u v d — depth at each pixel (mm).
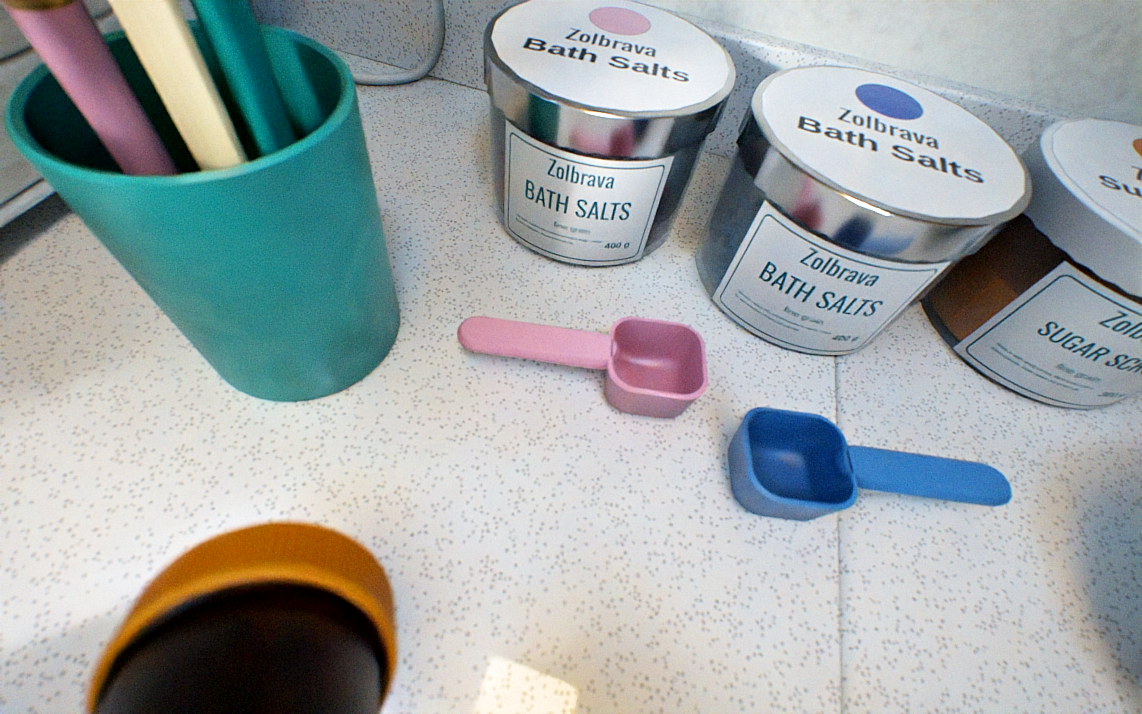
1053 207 173
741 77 251
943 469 159
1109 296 168
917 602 156
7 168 181
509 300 208
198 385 172
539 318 204
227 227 109
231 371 156
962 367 214
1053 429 200
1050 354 189
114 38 125
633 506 164
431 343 192
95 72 103
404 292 205
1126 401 213
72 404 163
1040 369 194
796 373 202
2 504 144
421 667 133
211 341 142
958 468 160
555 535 156
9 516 143
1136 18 203
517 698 131
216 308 128
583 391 187
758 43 238
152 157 119
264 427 166
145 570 139
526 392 184
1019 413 203
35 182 192
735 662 141
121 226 106
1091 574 167
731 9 242
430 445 168
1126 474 191
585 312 209
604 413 182
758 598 152
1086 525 177
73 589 134
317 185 117
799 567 158
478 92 297
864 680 142
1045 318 184
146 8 90
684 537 160
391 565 146
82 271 194
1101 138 190
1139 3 200
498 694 131
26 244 198
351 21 289
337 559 68
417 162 254
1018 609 158
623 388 164
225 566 61
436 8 250
